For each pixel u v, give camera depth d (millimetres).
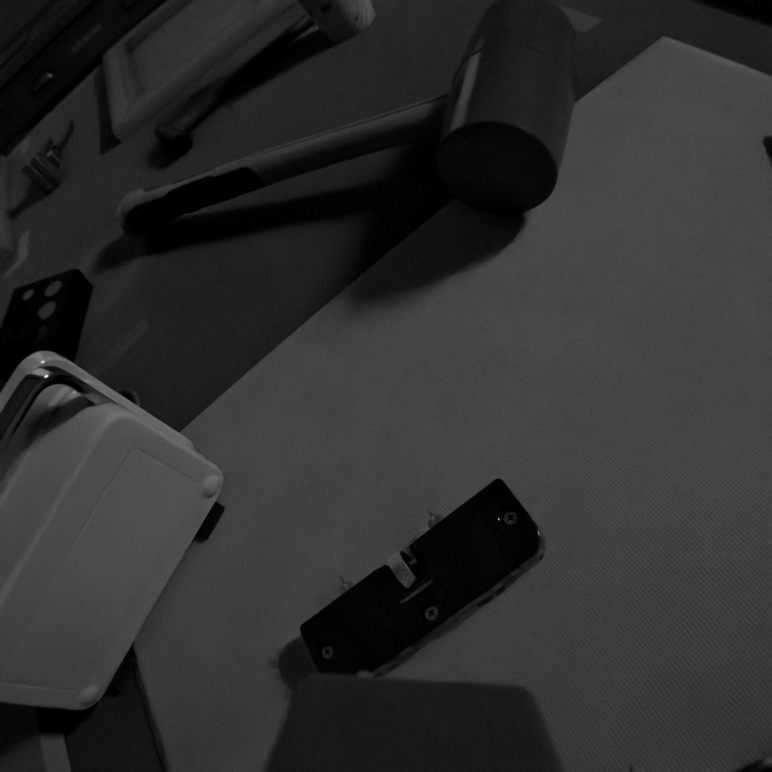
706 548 216
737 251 266
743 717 185
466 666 240
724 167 289
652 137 320
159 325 460
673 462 239
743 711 186
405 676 250
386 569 261
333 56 545
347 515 300
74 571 271
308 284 398
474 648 242
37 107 1823
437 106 349
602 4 402
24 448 271
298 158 409
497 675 233
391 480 297
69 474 256
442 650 248
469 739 64
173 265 493
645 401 256
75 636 283
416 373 321
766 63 308
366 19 540
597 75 367
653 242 290
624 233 300
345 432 324
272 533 316
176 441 301
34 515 254
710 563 213
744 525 213
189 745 280
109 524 280
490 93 290
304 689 74
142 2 1760
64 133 799
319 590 288
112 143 721
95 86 916
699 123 309
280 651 282
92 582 282
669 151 310
